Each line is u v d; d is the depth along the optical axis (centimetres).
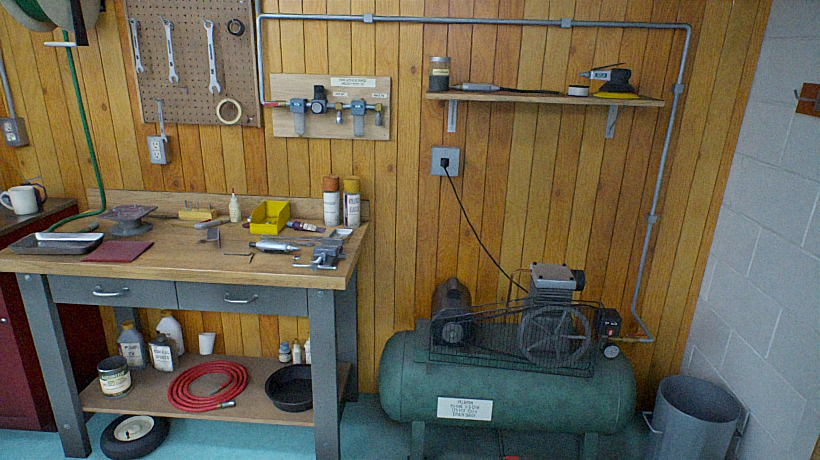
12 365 189.8
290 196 206.8
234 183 206.4
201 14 182.0
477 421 188.5
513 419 186.1
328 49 186.0
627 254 205.9
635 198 197.7
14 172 211.1
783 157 162.5
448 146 194.4
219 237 178.4
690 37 173.7
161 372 214.3
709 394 186.3
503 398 183.5
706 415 188.4
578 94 171.1
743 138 184.3
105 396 197.4
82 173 209.3
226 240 182.9
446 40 182.2
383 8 179.9
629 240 203.8
